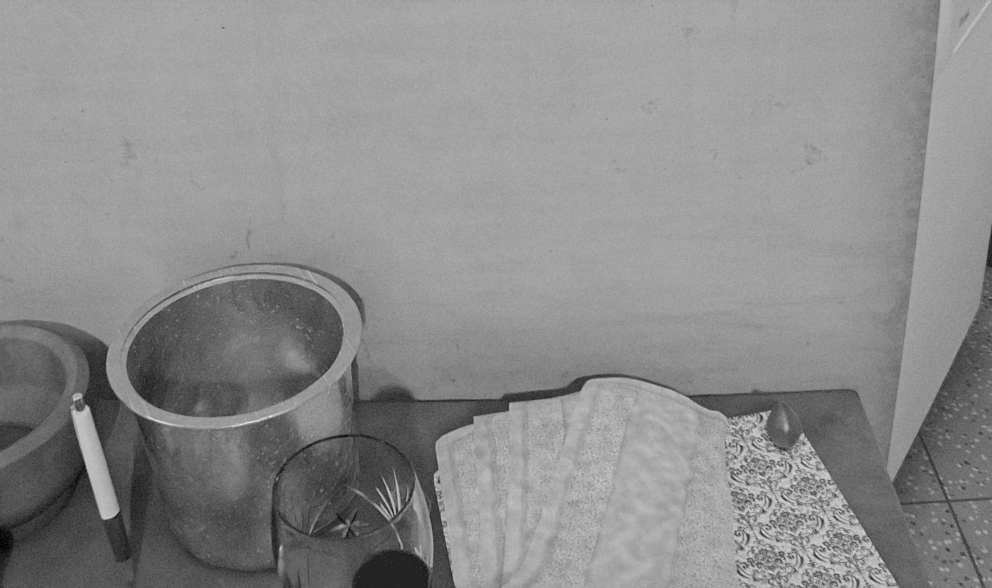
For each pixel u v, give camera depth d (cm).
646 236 70.7
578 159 69.2
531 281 72.8
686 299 72.1
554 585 56.3
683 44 65.8
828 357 72.7
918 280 140.2
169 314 68.5
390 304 74.6
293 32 68.0
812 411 71.1
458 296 73.8
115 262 75.7
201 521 61.7
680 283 71.7
